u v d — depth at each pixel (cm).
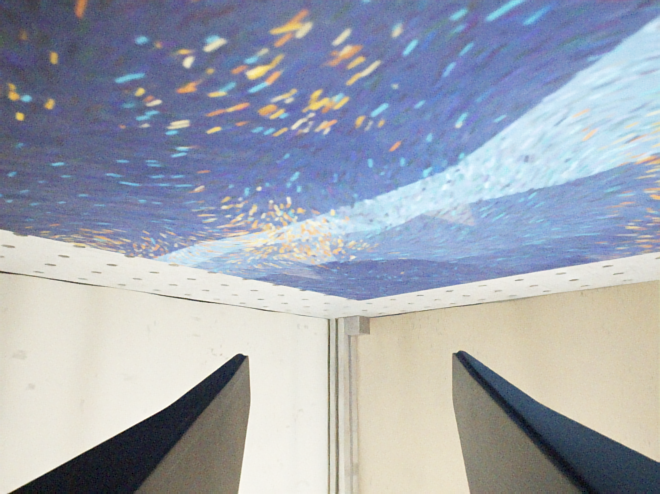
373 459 83.6
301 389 85.0
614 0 15.4
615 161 26.6
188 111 21.8
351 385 88.1
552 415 6.4
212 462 7.3
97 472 5.3
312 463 82.7
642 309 58.5
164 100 21.0
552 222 36.7
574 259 47.7
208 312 74.5
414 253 45.6
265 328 82.5
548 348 66.0
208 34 17.0
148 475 5.3
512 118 22.3
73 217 35.9
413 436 78.9
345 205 33.3
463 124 22.9
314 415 85.4
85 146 25.1
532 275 55.3
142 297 66.0
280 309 81.3
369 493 82.3
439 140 24.4
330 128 23.3
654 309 57.5
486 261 48.5
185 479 6.2
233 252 45.4
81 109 21.7
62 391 56.8
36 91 20.3
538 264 49.7
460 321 77.1
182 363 69.5
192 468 6.5
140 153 25.8
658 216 35.3
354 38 17.2
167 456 5.7
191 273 54.7
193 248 44.1
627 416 57.6
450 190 30.7
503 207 33.6
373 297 69.1
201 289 64.1
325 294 67.4
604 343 61.2
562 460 5.3
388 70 18.9
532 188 30.3
